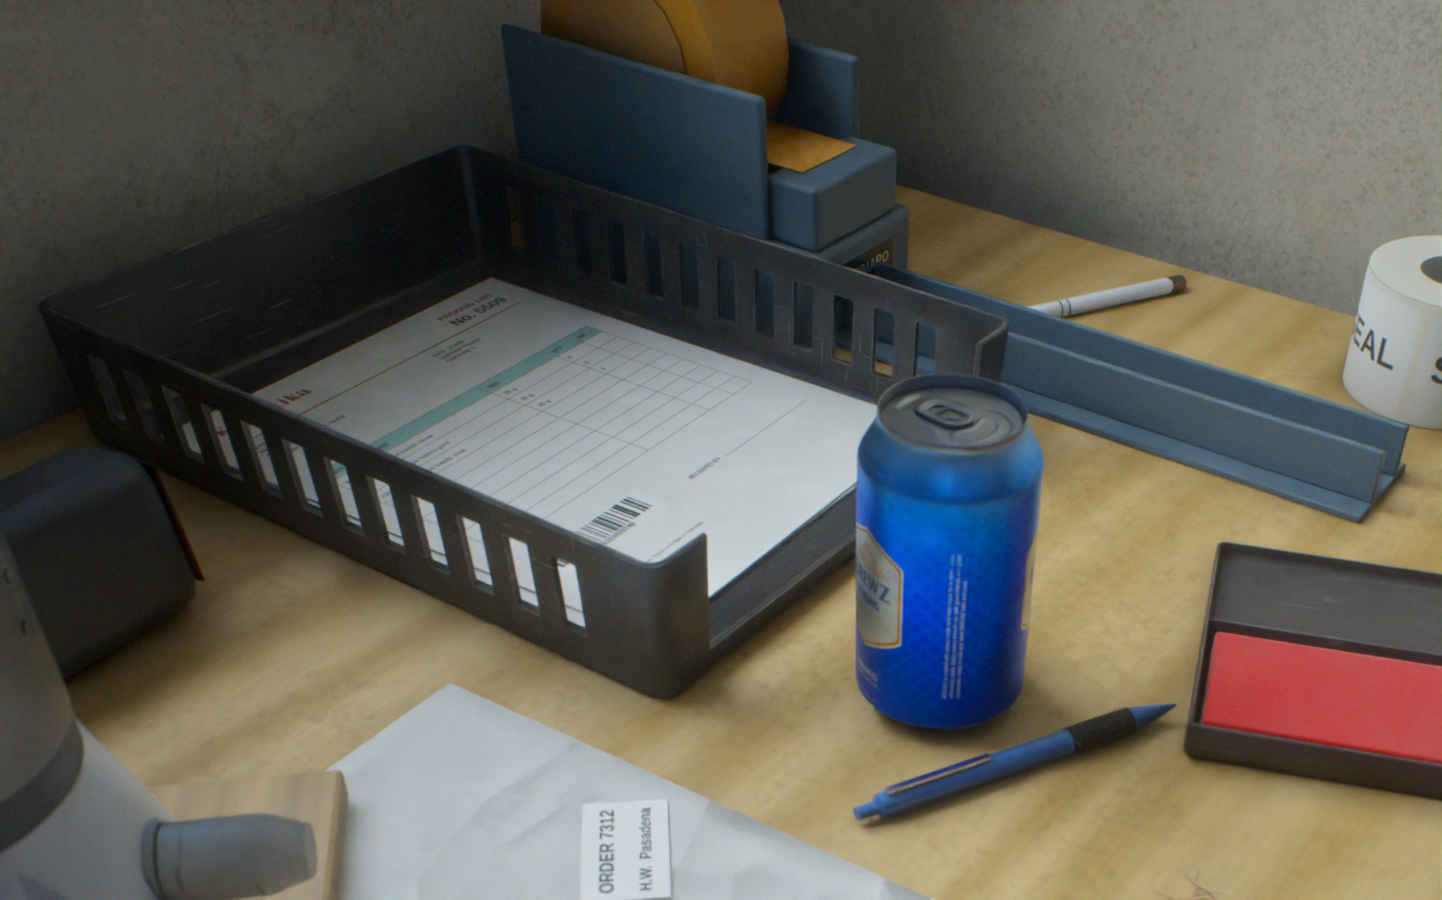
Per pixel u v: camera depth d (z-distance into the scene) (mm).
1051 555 714
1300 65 896
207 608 655
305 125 821
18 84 697
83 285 719
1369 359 818
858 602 597
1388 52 868
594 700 622
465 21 880
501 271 894
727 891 548
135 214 762
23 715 408
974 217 994
